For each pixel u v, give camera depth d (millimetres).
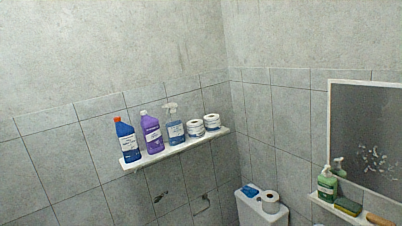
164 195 1503
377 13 758
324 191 1050
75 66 1116
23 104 1040
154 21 1269
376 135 849
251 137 1565
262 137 1461
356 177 965
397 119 776
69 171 1183
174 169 1505
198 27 1411
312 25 966
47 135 1103
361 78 850
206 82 1505
